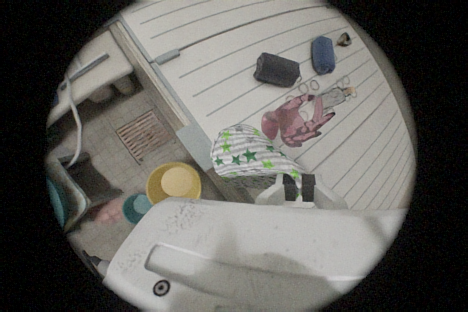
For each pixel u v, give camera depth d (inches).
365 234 2.45
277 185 4.73
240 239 3.01
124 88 28.13
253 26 14.20
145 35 11.65
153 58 11.78
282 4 15.37
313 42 14.60
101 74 19.61
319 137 15.39
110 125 29.97
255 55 14.05
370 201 17.11
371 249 2.18
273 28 14.78
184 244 3.15
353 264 2.09
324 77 16.05
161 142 32.43
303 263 2.35
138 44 11.49
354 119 16.90
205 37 12.98
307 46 15.75
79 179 27.91
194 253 2.97
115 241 29.01
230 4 13.73
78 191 19.98
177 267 2.80
